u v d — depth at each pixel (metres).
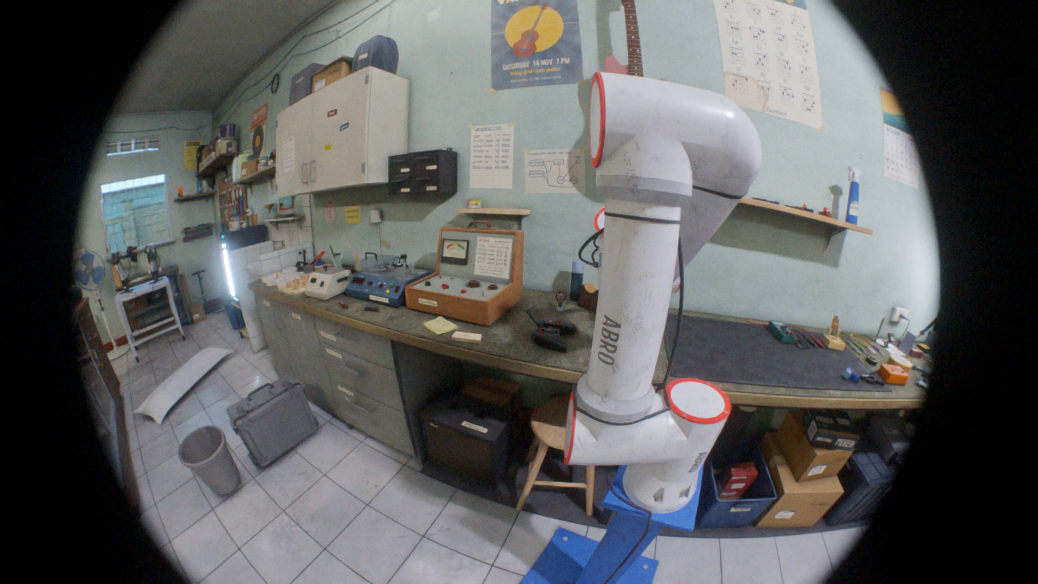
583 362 0.812
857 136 0.587
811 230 0.829
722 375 0.685
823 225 0.794
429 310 1.109
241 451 1.101
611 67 0.885
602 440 0.365
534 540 0.926
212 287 2.984
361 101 1.116
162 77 1.134
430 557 0.827
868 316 0.745
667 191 0.264
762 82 0.740
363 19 1.293
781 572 0.486
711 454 1.042
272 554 0.643
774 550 0.593
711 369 0.720
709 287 1.102
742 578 0.545
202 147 2.271
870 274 0.707
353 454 1.307
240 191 2.281
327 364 1.313
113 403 0.739
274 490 0.951
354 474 1.182
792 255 0.900
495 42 1.113
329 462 1.219
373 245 1.716
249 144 2.095
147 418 0.982
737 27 0.690
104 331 1.382
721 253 1.044
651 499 0.393
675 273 0.543
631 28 0.790
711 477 0.893
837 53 0.495
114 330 1.522
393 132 1.319
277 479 1.019
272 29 1.360
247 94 1.962
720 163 0.253
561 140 1.170
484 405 1.271
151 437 0.872
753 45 0.692
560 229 1.288
